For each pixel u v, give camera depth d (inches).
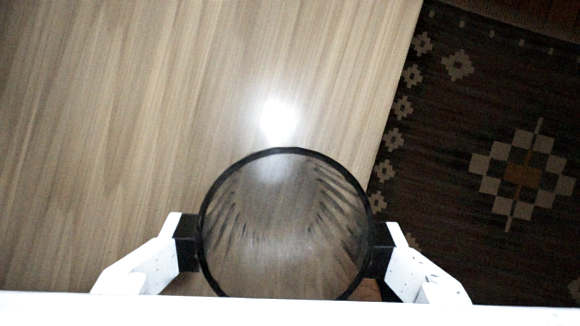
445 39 38.35
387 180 39.05
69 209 8.17
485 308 3.62
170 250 4.63
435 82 38.63
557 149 40.33
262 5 8.15
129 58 8.02
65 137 8.04
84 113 8.03
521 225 40.70
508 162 39.99
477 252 40.53
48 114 7.97
